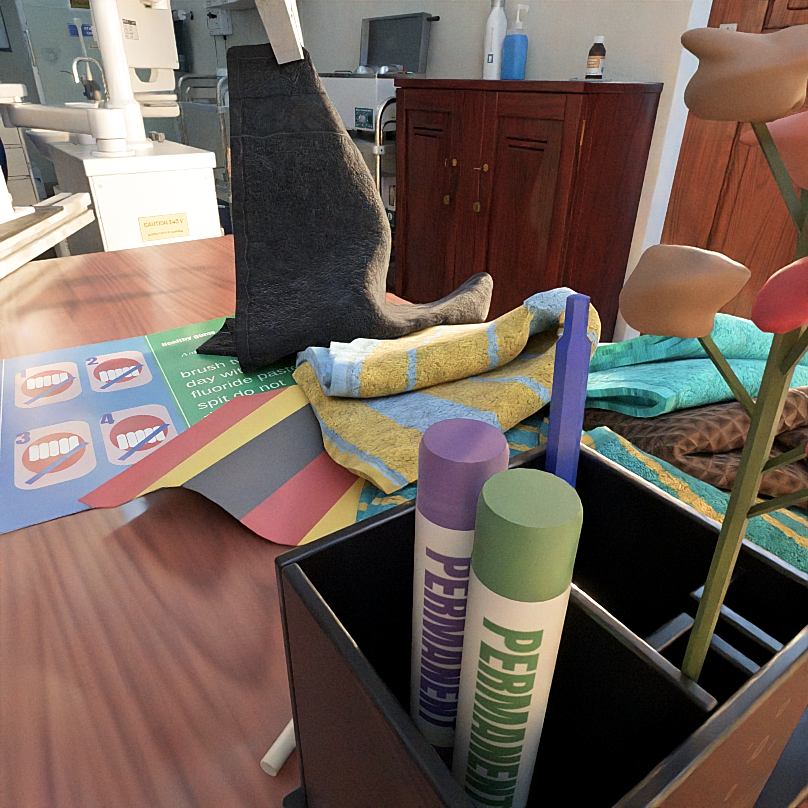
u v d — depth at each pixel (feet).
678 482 0.773
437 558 0.363
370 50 8.589
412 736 0.317
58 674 0.734
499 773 0.372
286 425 1.104
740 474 0.279
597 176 5.477
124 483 1.004
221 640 0.781
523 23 6.600
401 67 7.882
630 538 0.540
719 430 0.858
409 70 8.010
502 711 0.344
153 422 1.263
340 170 1.440
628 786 0.404
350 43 9.172
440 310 1.511
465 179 6.338
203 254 2.453
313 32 9.884
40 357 1.542
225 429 1.117
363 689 0.344
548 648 0.324
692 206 5.718
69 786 0.619
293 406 1.161
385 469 0.920
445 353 1.083
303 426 1.122
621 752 0.401
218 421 1.164
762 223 5.409
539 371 1.012
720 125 5.338
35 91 16.020
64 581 0.869
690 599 0.430
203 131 14.879
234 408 1.205
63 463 1.126
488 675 0.335
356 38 9.021
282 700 0.708
